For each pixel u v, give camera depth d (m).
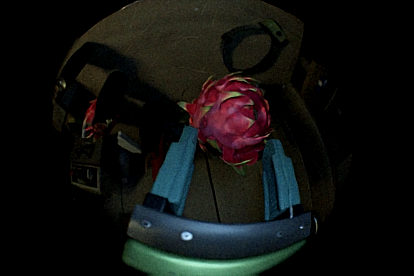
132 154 0.564
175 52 0.251
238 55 0.277
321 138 0.240
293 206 0.058
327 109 0.496
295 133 0.359
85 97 0.263
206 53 0.266
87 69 0.201
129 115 0.371
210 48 0.256
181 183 0.076
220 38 0.237
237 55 0.277
